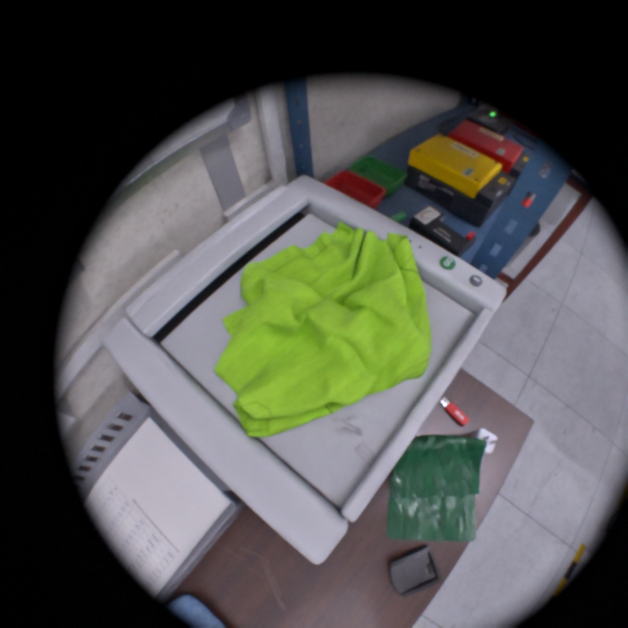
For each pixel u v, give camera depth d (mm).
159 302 272
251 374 270
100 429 356
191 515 371
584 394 1269
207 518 371
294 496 218
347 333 249
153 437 408
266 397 245
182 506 375
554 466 1139
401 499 395
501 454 425
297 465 245
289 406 246
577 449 1168
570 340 1378
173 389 245
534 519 1057
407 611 341
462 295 304
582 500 1084
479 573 981
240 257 340
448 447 387
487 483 408
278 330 271
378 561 366
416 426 242
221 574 349
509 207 264
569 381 1291
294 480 225
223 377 268
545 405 1241
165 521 365
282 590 346
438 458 394
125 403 376
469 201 436
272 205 328
